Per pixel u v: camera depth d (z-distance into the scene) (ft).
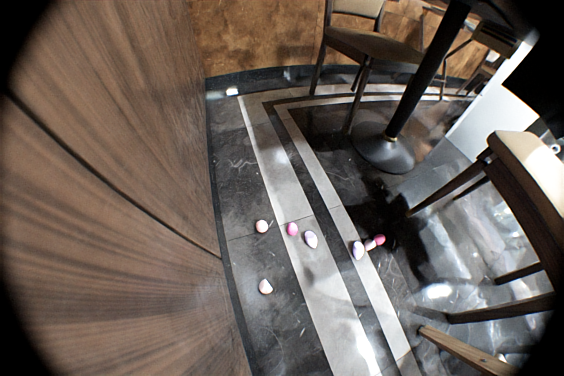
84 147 0.319
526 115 1.640
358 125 3.111
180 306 0.585
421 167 2.684
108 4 0.374
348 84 4.259
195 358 0.508
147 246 0.520
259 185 2.360
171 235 0.729
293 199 2.260
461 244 1.898
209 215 1.545
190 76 1.917
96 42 0.347
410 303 1.543
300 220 2.105
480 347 1.135
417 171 2.625
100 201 0.353
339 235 2.009
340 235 2.009
